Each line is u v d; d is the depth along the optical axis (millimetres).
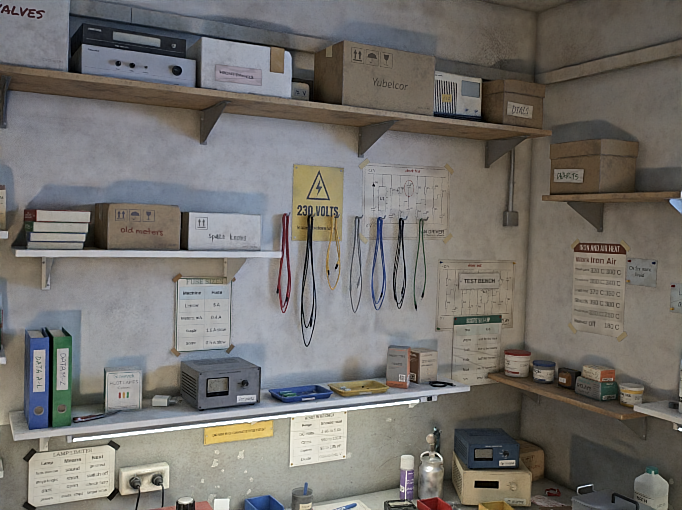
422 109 2488
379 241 2747
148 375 2343
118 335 2291
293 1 2526
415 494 2775
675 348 2461
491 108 2706
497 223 3025
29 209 2030
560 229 2943
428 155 2837
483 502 2524
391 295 2785
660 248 2518
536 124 2739
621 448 2661
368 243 2723
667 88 2497
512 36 3015
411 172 2801
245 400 2278
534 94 2722
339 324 2679
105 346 2273
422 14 2791
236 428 2494
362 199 2700
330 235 2640
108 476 2292
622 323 2660
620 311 2669
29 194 2144
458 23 2877
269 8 2484
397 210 2778
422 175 2827
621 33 2675
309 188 2589
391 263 2778
